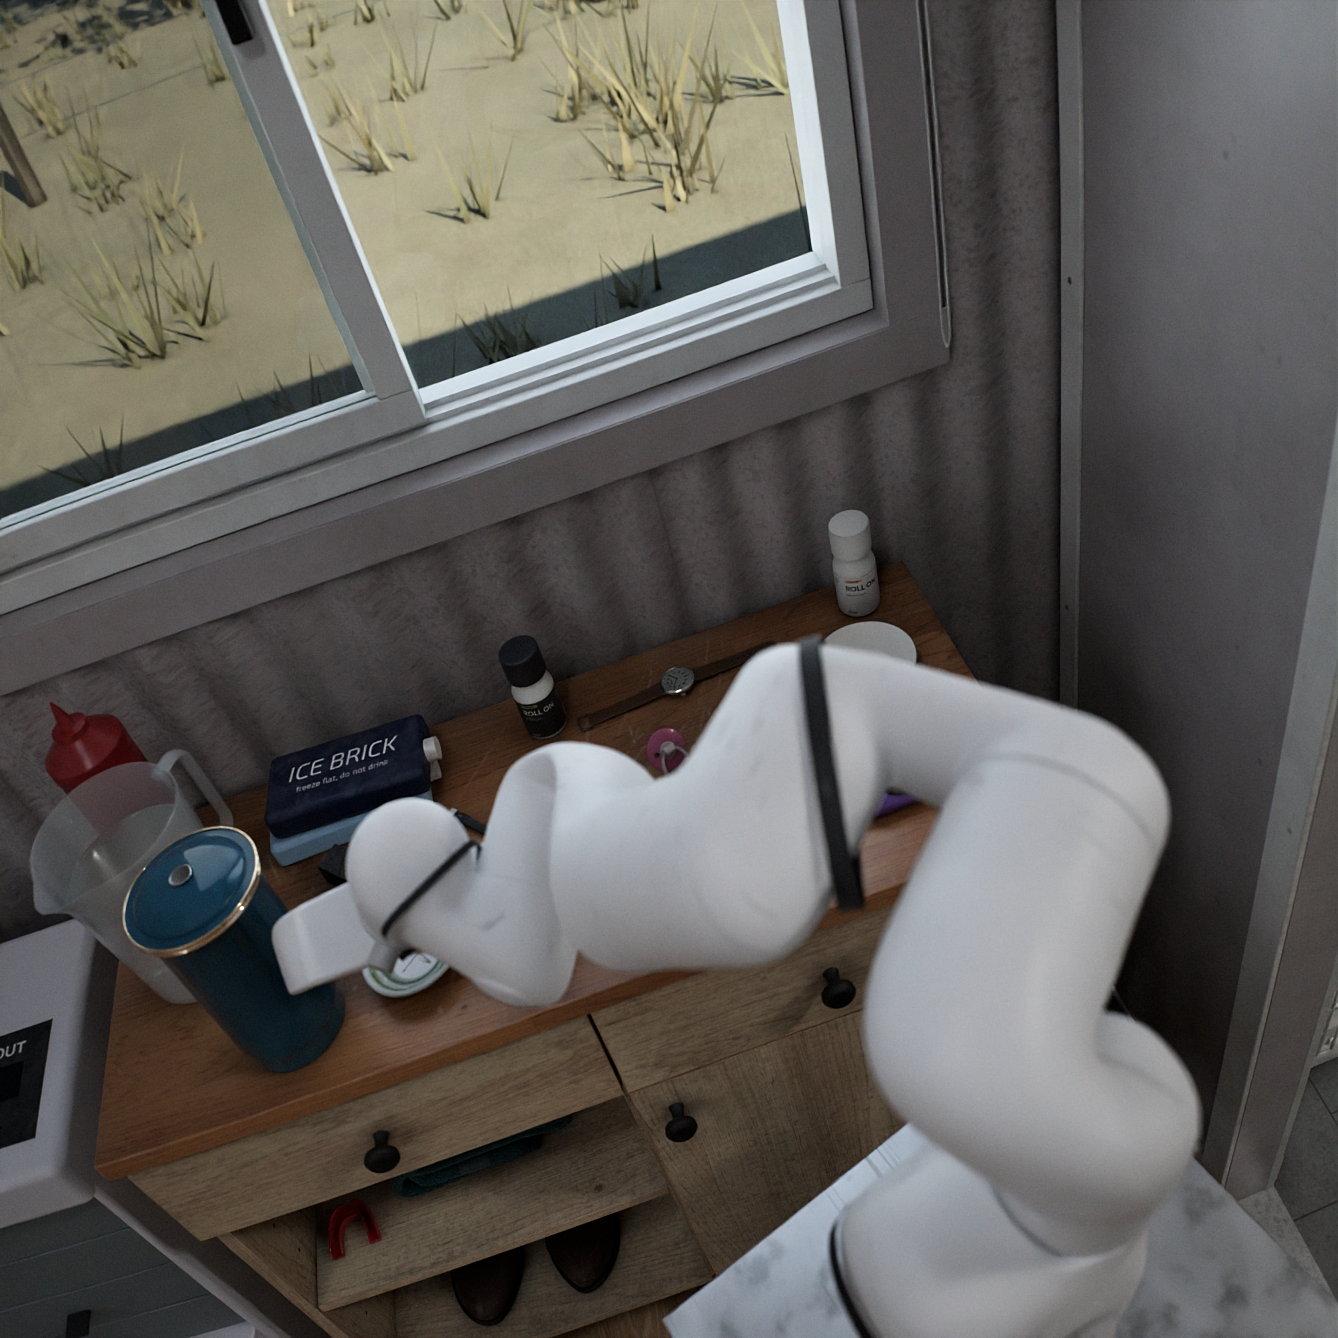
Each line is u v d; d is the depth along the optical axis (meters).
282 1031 1.010
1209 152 0.850
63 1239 1.165
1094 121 1.003
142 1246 1.202
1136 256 1.006
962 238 1.121
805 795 0.485
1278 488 0.900
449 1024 1.045
